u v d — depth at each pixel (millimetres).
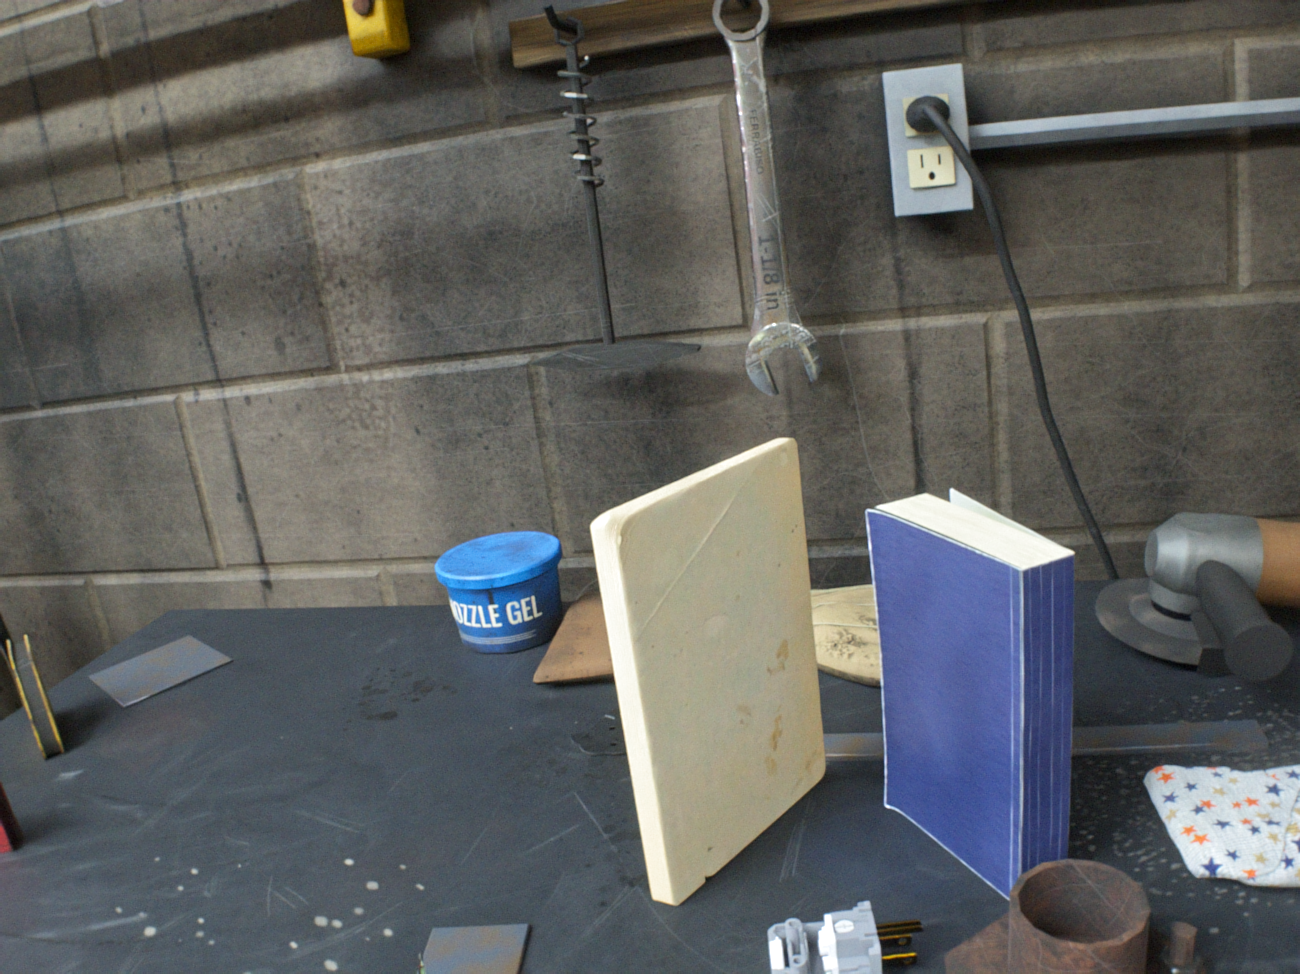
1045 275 805
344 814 614
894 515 491
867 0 745
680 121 829
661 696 470
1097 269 794
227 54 892
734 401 894
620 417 921
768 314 801
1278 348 779
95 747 734
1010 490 866
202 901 539
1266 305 771
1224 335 786
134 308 998
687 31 781
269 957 489
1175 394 810
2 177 985
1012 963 398
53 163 967
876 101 791
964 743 475
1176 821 478
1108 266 791
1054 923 423
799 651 555
